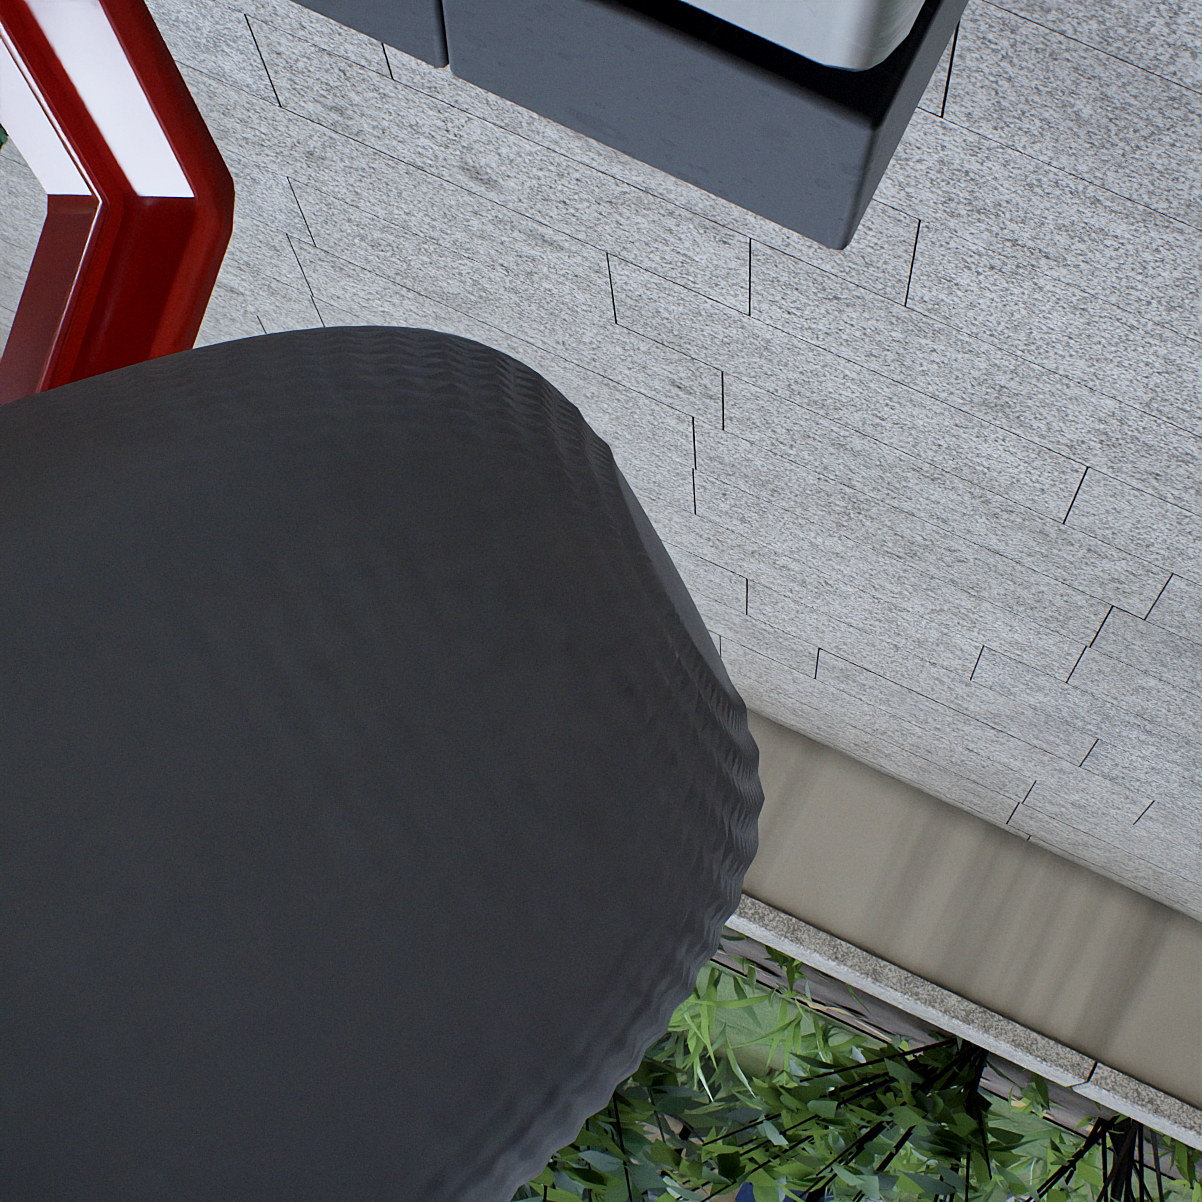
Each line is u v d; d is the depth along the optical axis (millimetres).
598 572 74
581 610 74
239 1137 69
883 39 311
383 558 71
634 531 76
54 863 67
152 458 71
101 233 274
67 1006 68
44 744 68
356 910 70
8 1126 67
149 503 70
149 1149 68
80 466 71
